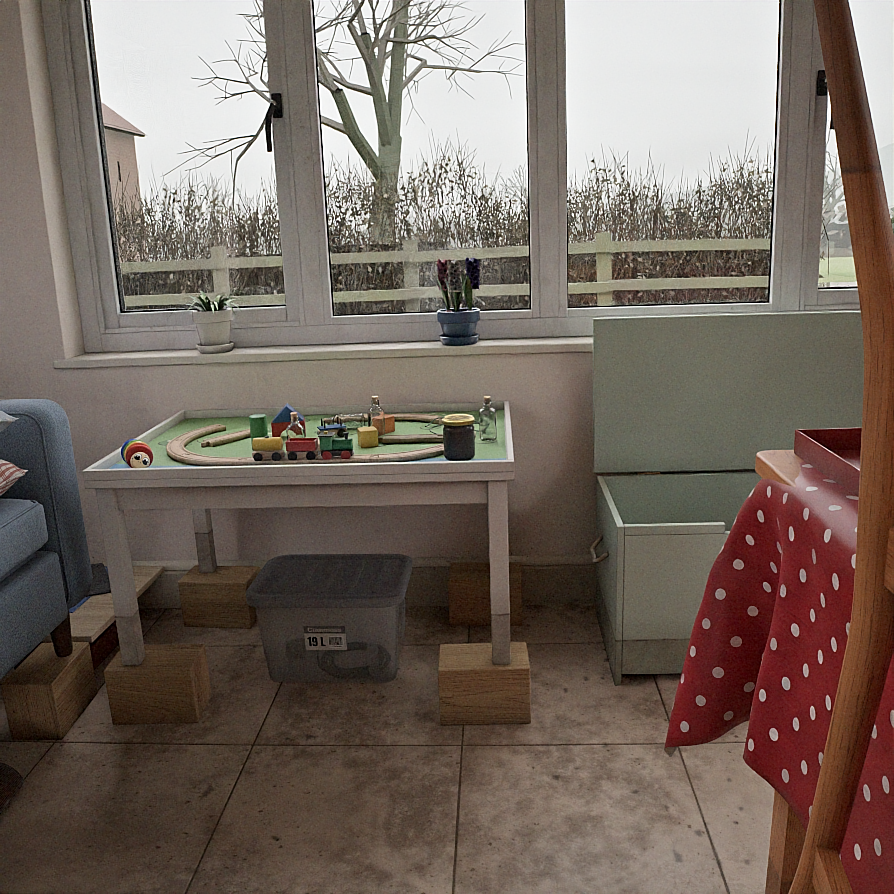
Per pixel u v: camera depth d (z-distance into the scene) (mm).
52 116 2296
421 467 1725
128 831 1563
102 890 1417
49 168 2279
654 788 1632
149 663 1905
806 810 943
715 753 1730
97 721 1932
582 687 2004
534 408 2323
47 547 1825
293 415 1855
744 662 1192
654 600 1943
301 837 1537
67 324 2371
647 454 2272
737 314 2180
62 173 2341
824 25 549
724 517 2283
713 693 1198
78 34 2257
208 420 2301
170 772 1738
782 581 1015
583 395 2306
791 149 2224
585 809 1582
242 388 2352
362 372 2323
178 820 1591
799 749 968
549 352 2272
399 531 2435
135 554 2498
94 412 2393
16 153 2221
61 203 2344
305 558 2230
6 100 2187
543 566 2424
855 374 2194
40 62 2232
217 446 2015
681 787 1630
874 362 597
